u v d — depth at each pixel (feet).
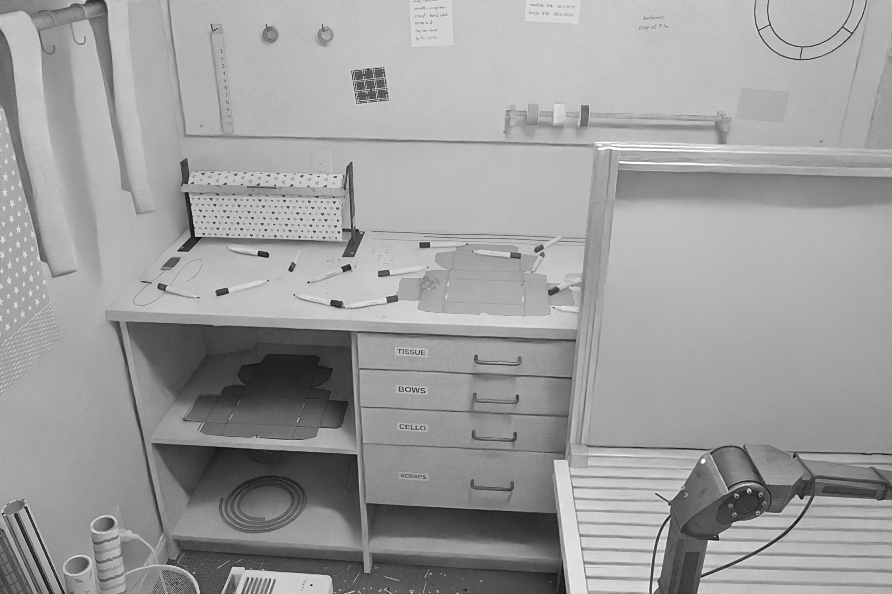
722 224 4.781
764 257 4.864
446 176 7.770
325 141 7.702
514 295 6.656
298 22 7.141
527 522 7.855
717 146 4.535
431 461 6.893
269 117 7.567
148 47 7.013
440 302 6.529
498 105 7.348
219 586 7.480
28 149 4.015
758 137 7.290
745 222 4.767
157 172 7.328
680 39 6.952
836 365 5.187
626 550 4.677
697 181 4.666
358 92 7.391
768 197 4.687
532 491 6.960
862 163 4.459
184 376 7.884
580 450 5.347
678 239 4.841
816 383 5.258
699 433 5.491
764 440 5.491
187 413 7.451
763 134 7.274
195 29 7.237
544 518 7.909
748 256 4.867
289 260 7.328
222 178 7.384
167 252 7.493
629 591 4.365
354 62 7.268
